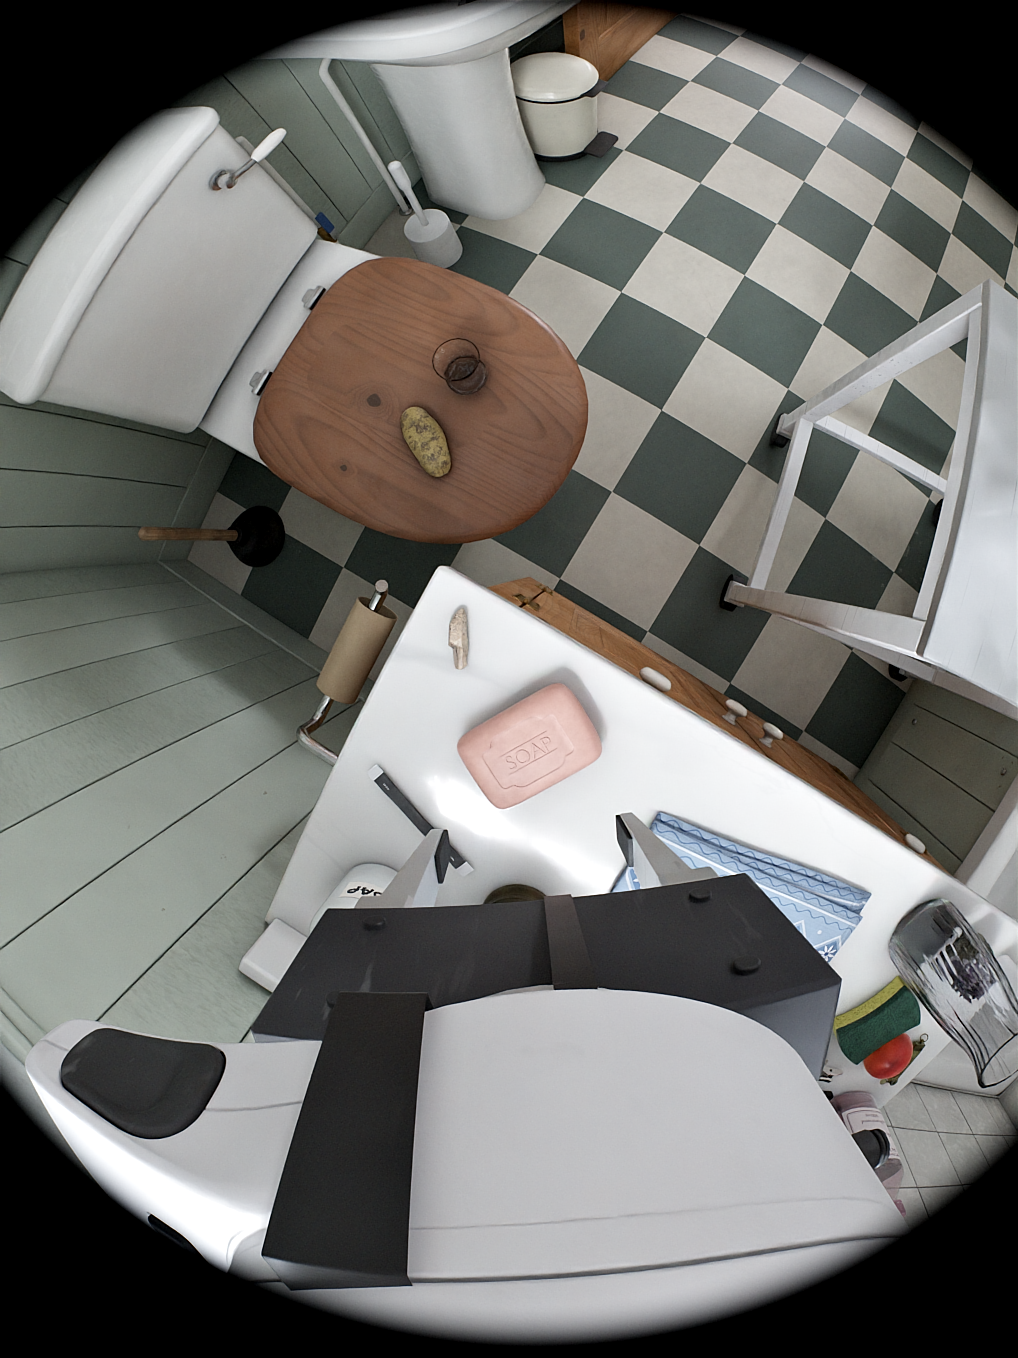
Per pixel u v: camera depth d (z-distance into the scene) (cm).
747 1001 10.1
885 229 101.0
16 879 34.7
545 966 12.5
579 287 112.1
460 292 72.5
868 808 80.8
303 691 105.9
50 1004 27.8
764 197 103.3
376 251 113.1
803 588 119.3
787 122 96.7
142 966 37.9
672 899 15.3
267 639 117.1
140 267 47.5
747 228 105.7
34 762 47.5
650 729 45.1
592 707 45.2
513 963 12.8
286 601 128.2
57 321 41.4
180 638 94.0
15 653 58.4
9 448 58.6
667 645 123.6
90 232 39.2
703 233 107.1
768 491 116.6
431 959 13.1
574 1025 6.3
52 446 68.1
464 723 46.1
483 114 72.2
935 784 92.5
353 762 47.4
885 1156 6.1
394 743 46.8
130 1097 5.2
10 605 65.2
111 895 42.0
